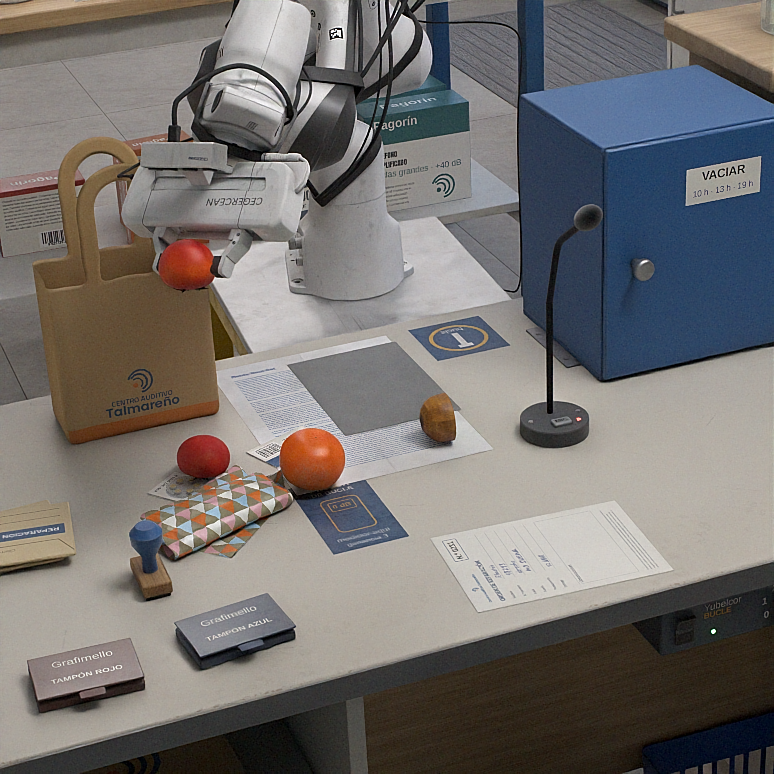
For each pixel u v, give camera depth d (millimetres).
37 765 1650
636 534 1932
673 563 1881
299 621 1819
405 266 2726
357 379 2279
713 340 2272
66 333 2099
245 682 1733
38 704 1701
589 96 2274
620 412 2175
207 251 1837
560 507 1989
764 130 2171
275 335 2558
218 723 1705
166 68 5998
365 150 2574
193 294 2137
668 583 1849
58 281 2167
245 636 1770
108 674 1725
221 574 1901
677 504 1983
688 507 1977
